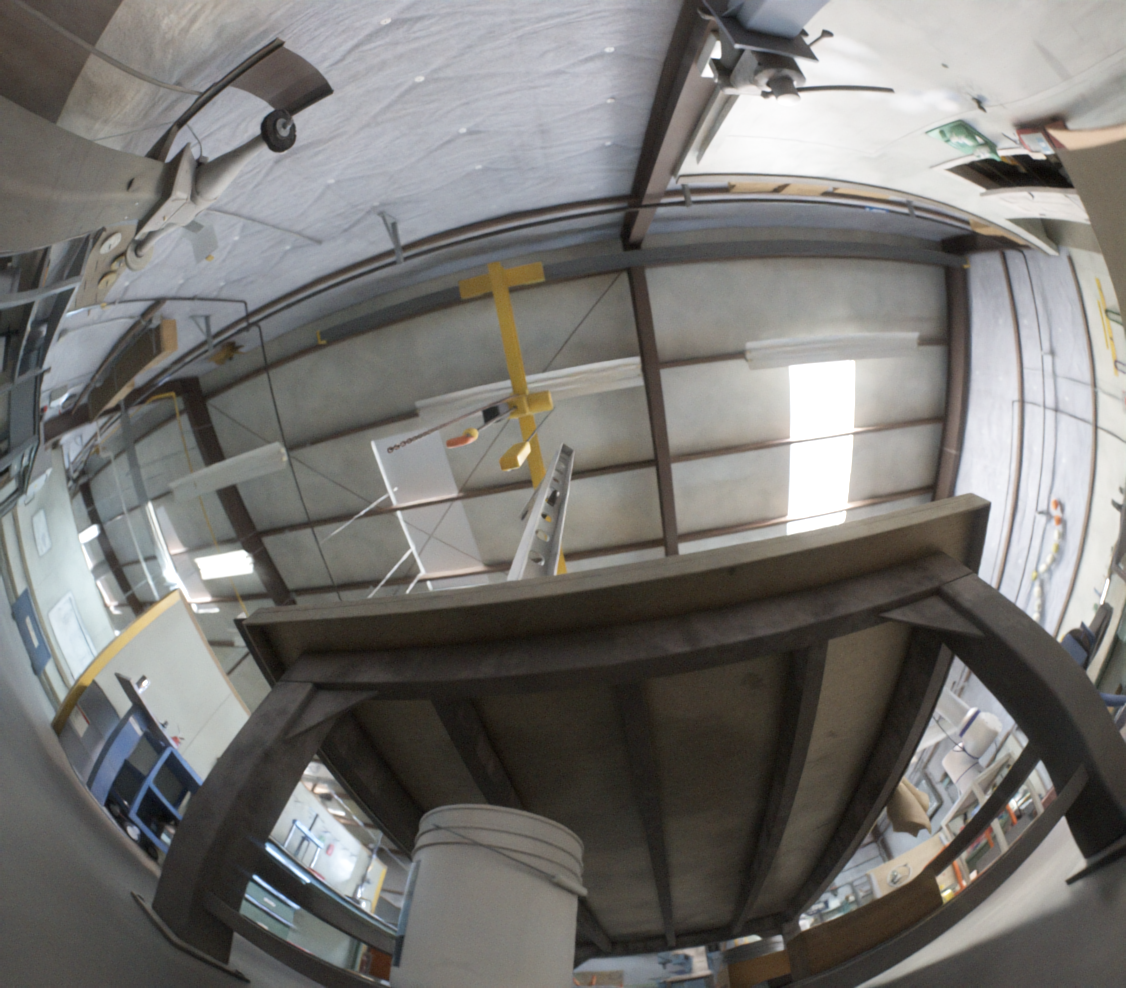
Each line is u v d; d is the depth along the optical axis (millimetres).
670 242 4021
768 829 870
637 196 2796
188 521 5456
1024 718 303
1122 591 1227
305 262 2521
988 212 1610
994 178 1187
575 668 605
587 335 4486
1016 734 2975
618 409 4871
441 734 795
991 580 3916
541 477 3931
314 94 618
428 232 2823
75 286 402
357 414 4809
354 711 787
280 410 4725
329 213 1928
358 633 714
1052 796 702
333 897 1446
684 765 820
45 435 1333
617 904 1136
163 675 1498
